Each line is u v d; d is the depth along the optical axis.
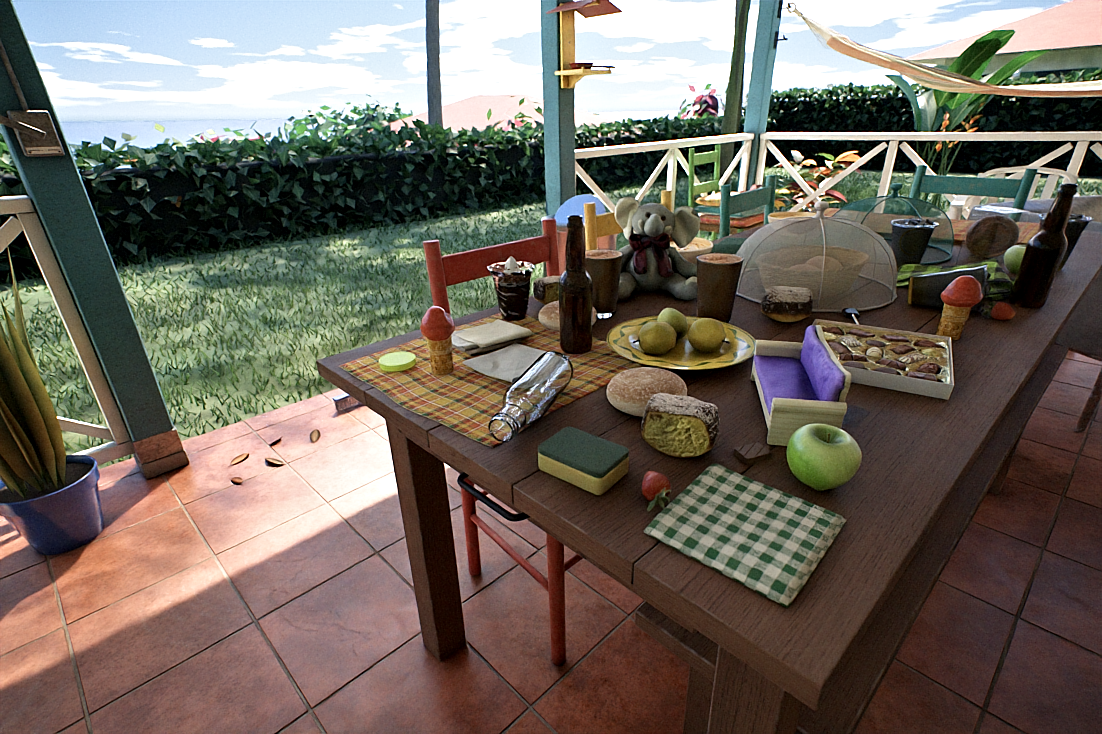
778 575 0.518
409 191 6.843
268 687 1.268
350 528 1.738
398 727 1.177
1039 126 9.380
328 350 3.002
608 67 2.691
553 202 3.027
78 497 1.648
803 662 0.447
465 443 0.749
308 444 2.184
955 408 0.806
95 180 4.787
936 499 0.625
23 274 4.717
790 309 1.104
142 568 1.611
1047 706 1.198
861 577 0.525
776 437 0.722
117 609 1.481
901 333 1.014
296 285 4.170
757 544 0.555
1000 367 0.923
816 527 0.576
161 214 5.225
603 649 1.331
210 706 1.233
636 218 1.319
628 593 1.480
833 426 0.644
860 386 0.873
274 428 2.301
